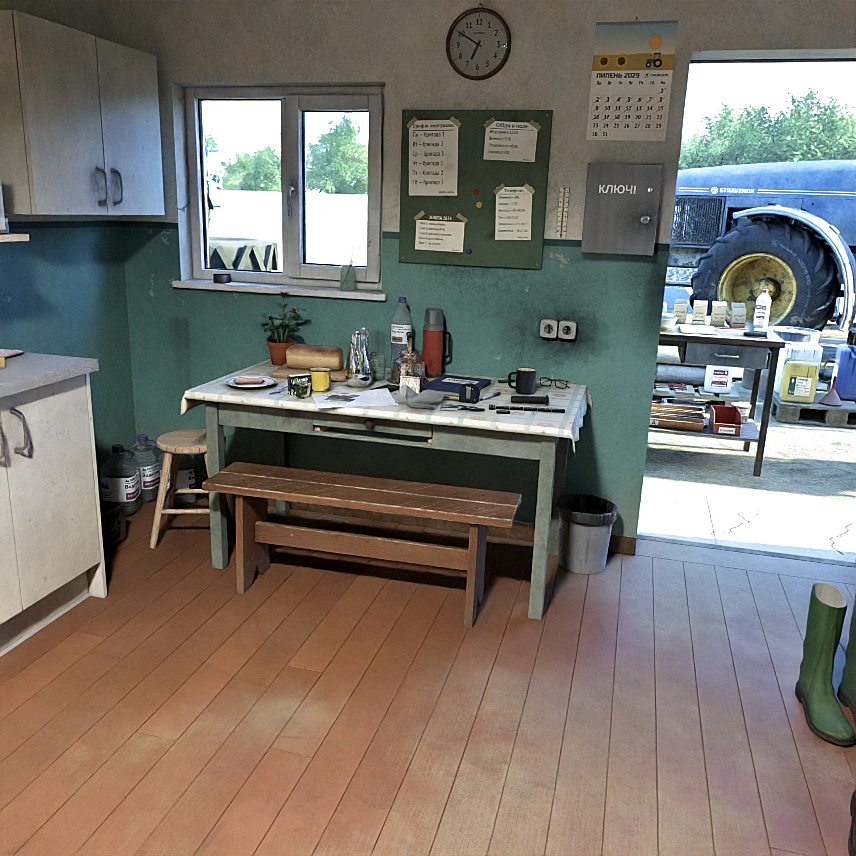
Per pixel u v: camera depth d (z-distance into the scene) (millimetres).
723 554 3520
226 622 2806
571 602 3037
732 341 4442
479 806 1981
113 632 2717
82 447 2739
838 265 8805
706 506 4103
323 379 3036
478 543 2775
